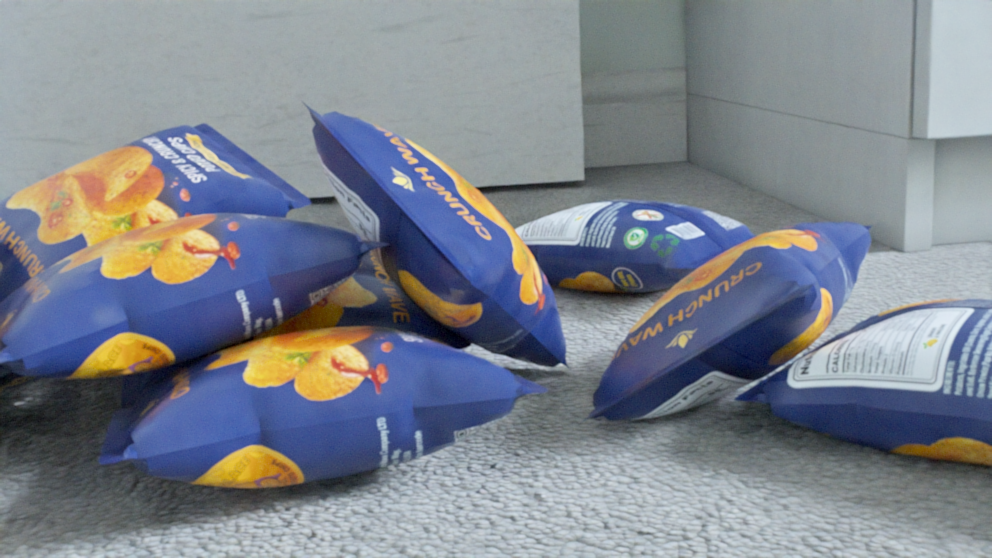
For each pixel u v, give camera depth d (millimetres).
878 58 683
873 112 696
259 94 941
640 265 559
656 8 1104
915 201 663
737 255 403
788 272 366
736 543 319
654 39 1111
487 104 959
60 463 407
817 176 792
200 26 924
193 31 925
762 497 347
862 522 327
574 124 969
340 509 355
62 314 346
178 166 481
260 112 945
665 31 1110
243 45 931
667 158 1125
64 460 409
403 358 354
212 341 377
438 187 398
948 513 330
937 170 673
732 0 945
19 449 423
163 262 365
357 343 360
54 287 356
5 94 924
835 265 419
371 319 442
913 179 660
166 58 928
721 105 998
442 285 372
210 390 337
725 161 999
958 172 675
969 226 684
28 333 339
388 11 934
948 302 383
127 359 361
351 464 352
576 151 975
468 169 971
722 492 353
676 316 400
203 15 923
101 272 358
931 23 619
